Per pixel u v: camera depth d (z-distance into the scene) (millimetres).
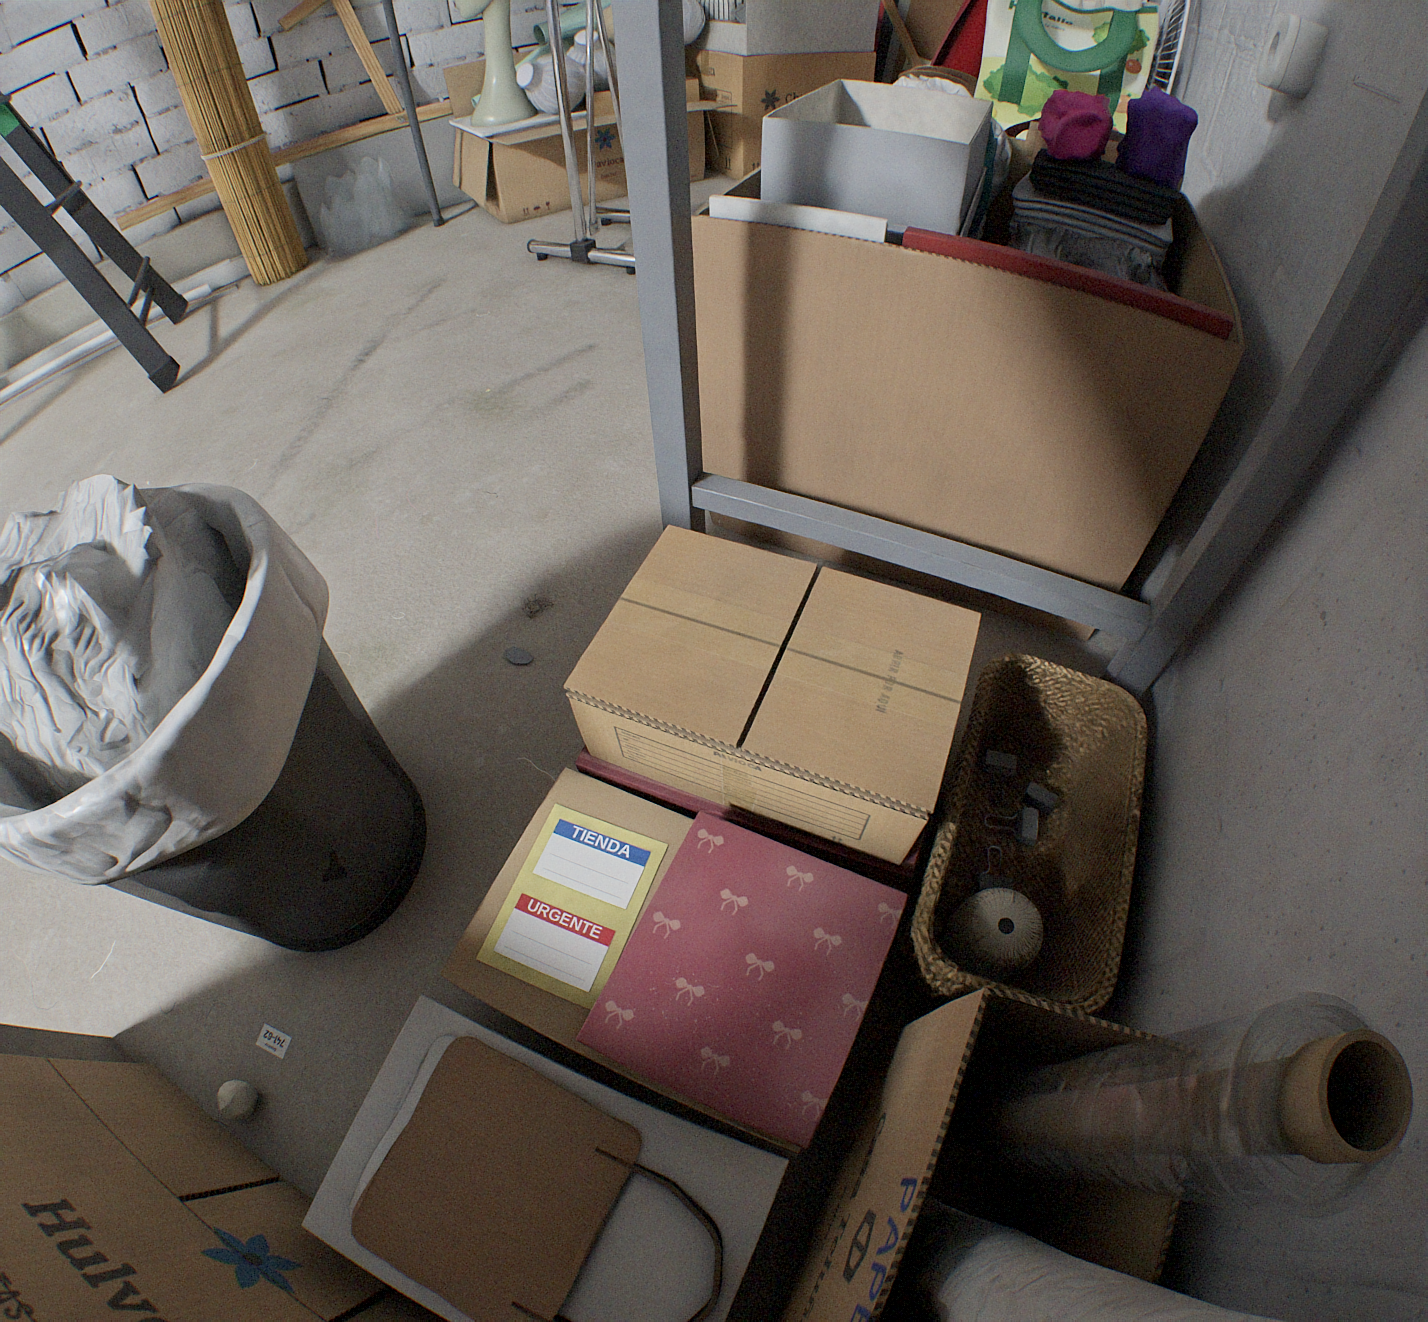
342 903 519
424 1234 358
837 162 503
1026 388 560
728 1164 399
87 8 871
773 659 505
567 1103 416
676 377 560
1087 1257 289
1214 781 450
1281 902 317
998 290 503
